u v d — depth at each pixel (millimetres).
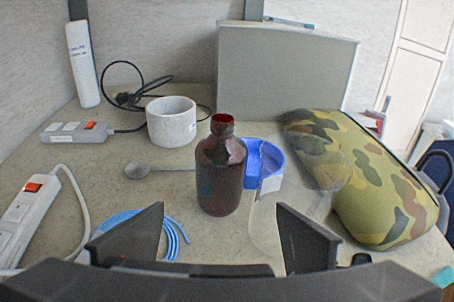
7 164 345
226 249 248
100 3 603
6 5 305
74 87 662
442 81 795
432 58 756
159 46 712
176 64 753
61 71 576
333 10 651
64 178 331
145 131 470
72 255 202
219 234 266
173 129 397
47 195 268
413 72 774
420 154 964
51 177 287
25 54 407
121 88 711
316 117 424
